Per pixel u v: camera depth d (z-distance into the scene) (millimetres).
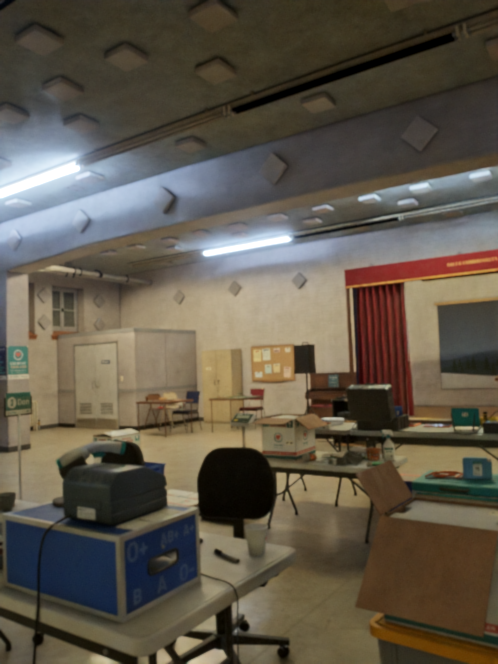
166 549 1540
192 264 14719
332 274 12462
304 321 12820
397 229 11661
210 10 4193
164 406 12278
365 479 1941
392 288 9583
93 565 1446
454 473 4130
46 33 4418
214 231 11428
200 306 14527
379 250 11867
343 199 9520
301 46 4853
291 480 6577
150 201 8038
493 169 8241
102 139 6654
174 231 8144
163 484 1676
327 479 6552
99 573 1434
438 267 8947
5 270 9993
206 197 7468
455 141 5678
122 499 1529
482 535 1643
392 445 4381
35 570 1574
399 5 4202
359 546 4115
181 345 14107
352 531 4490
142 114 6043
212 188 7415
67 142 6694
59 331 14649
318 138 6557
